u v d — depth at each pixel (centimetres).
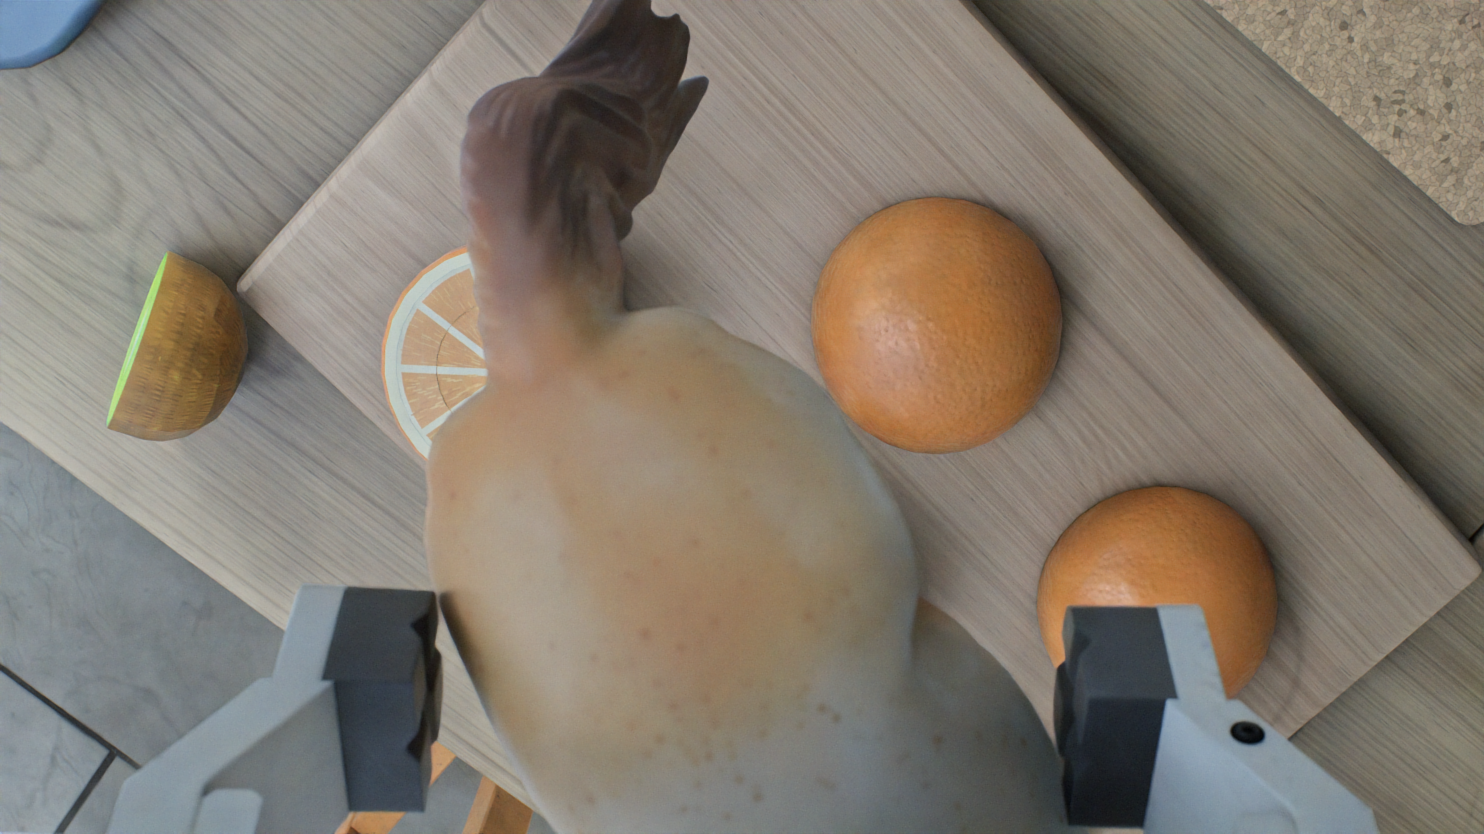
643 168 27.8
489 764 70.5
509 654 21.3
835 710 20.5
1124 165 61.6
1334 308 63.3
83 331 66.2
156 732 176.4
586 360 22.0
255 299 63.3
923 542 64.6
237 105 63.4
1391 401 64.2
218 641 173.0
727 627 20.4
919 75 59.7
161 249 65.1
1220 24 60.7
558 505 21.3
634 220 61.7
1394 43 60.2
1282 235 62.7
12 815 180.3
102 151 64.1
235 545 68.4
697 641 20.4
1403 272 62.8
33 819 180.3
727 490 20.9
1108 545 62.2
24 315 66.1
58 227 65.1
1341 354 63.8
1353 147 61.6
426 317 59.4
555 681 20.9
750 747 20.4
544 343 22.1
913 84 59.8
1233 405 62.5
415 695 20.9
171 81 63.2
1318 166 61.9
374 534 67.9
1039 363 60.1
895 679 20.8
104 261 65.3
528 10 59.8
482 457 22.0
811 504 20.9
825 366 61.1
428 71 60.7
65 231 65.1
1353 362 63.9
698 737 20.4
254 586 68.8
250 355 66.1
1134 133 61.9
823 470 21.2
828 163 60.8
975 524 64.3
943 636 21.9
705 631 20.4
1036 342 59.8
